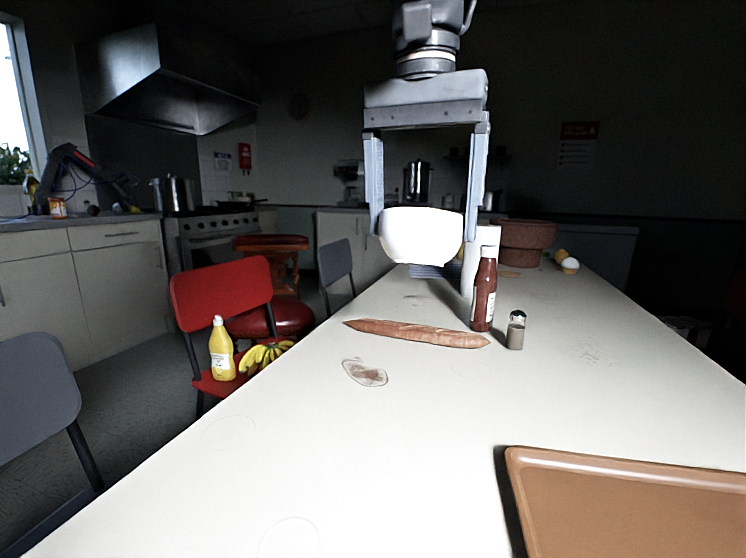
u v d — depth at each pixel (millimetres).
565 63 2810
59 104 2120
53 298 1741
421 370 611
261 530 314
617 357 666
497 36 2929
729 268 2756
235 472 380
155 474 373
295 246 1928
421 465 395
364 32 3295
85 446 651
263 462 395
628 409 501
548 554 290
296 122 3769
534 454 394
